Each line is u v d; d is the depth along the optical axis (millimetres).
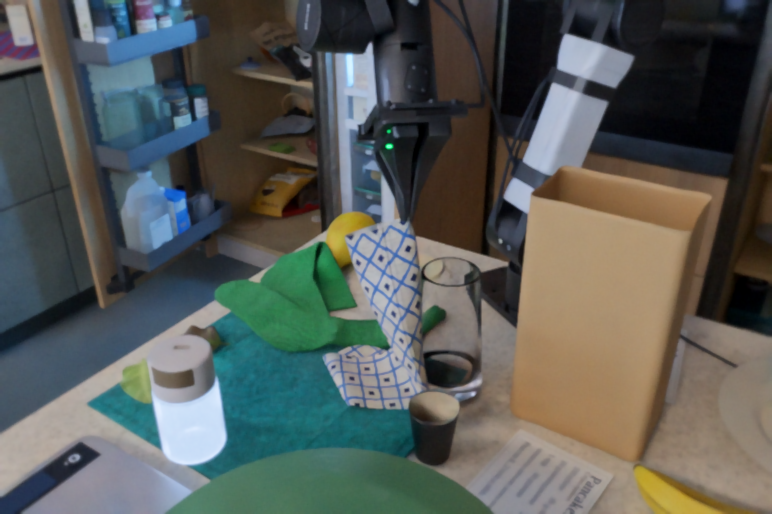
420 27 633
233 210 2959
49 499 618
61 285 2445
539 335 674
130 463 655
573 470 668
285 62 2618
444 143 620
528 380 703
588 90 752
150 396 757
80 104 2158
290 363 811
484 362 816
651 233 570
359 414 734
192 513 449
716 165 1679
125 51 2042
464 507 453
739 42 1547
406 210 670
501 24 1882
